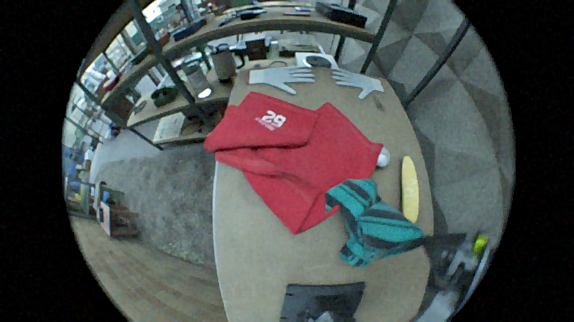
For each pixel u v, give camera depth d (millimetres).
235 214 247
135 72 269
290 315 158
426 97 300
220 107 805
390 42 372
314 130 310
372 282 189
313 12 357
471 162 140
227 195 259
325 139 303
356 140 305
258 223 243
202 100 609
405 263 196
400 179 276
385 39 393
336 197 244
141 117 594
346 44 808
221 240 226
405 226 119
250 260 215
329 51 1202
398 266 196
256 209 252
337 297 168
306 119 314
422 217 237
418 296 134
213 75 689
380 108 355
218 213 245
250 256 218
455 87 158
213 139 278
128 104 1087
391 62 434
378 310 148
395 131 327
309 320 113
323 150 293
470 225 103
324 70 407
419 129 367
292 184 255
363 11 438
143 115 600
